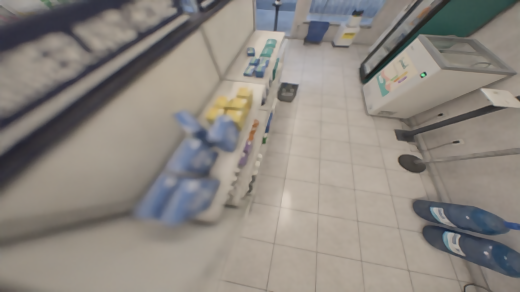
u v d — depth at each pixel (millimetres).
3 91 163
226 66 718
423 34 1452
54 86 198
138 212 249
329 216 1228
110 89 252
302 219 1214
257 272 1030
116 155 302
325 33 2853
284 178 1406
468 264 1053
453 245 970
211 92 636
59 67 198
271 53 816
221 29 582
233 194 610
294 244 1121
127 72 278
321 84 2212
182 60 417
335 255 1086
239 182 677
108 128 275
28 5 1023
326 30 2558
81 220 261
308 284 998
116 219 310
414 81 1289
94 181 275
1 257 163
